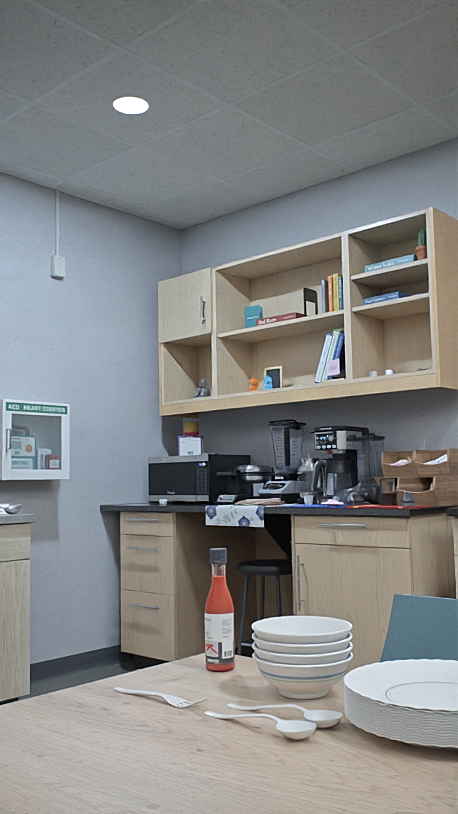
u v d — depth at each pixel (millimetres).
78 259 4425
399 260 3644
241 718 945
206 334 4441
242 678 1137
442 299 3479
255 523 3600
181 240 5057
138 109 3416
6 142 3735
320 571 3374
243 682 1114
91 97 3314
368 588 3206
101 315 4519
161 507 4050
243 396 4184
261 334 4304
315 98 3360
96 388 4450
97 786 741
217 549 1199
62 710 993
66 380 4297
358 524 3214
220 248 4812
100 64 3054
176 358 4723
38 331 4184
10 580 3385
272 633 1010
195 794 718
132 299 4709
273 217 4532
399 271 3640
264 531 4426
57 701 1034
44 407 3958
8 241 4087
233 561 4315
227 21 2785
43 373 4188
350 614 3258
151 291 4833
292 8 2716
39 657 4034
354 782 739
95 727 921
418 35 2895
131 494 4585
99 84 3208
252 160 3999
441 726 786
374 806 684
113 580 4435
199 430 4845
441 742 786
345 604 3278
